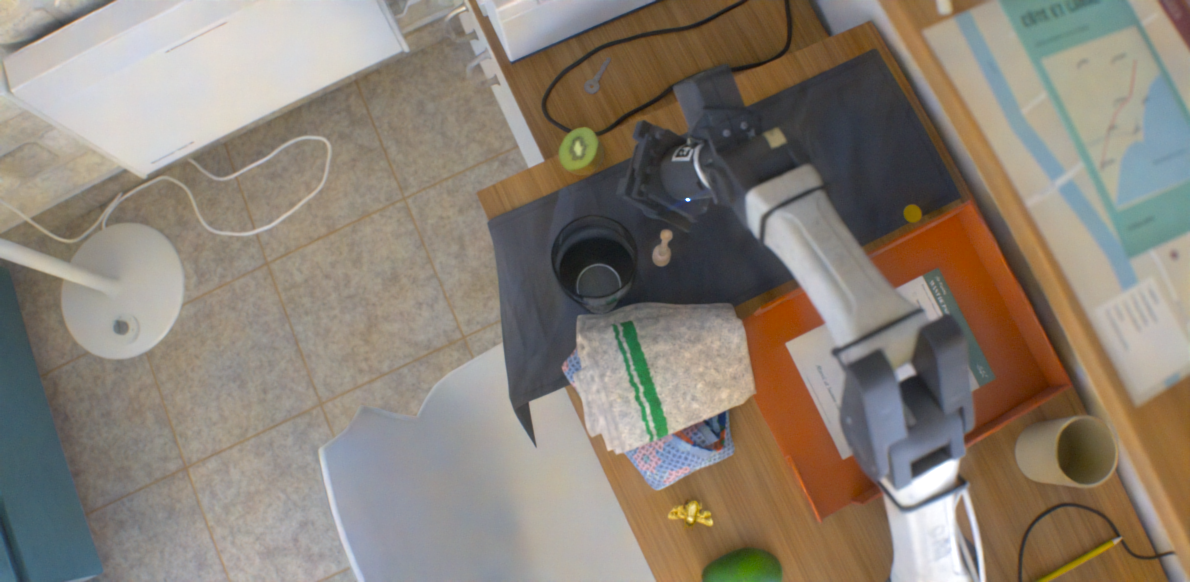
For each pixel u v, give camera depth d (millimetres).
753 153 711
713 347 888
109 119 1385
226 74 1440
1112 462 834
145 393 1697
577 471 1227
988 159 546
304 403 1692
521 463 1227
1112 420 528
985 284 962
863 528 915
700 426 896
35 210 1698
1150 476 509
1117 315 524
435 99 1815
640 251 975
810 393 939
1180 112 547
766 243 716
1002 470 926
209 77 1423
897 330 600
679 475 891
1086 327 523
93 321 1699
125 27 1217
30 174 1563
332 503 873
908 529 688
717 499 923
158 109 1432
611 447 876
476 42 1509
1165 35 563
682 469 886
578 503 1218
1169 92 550
